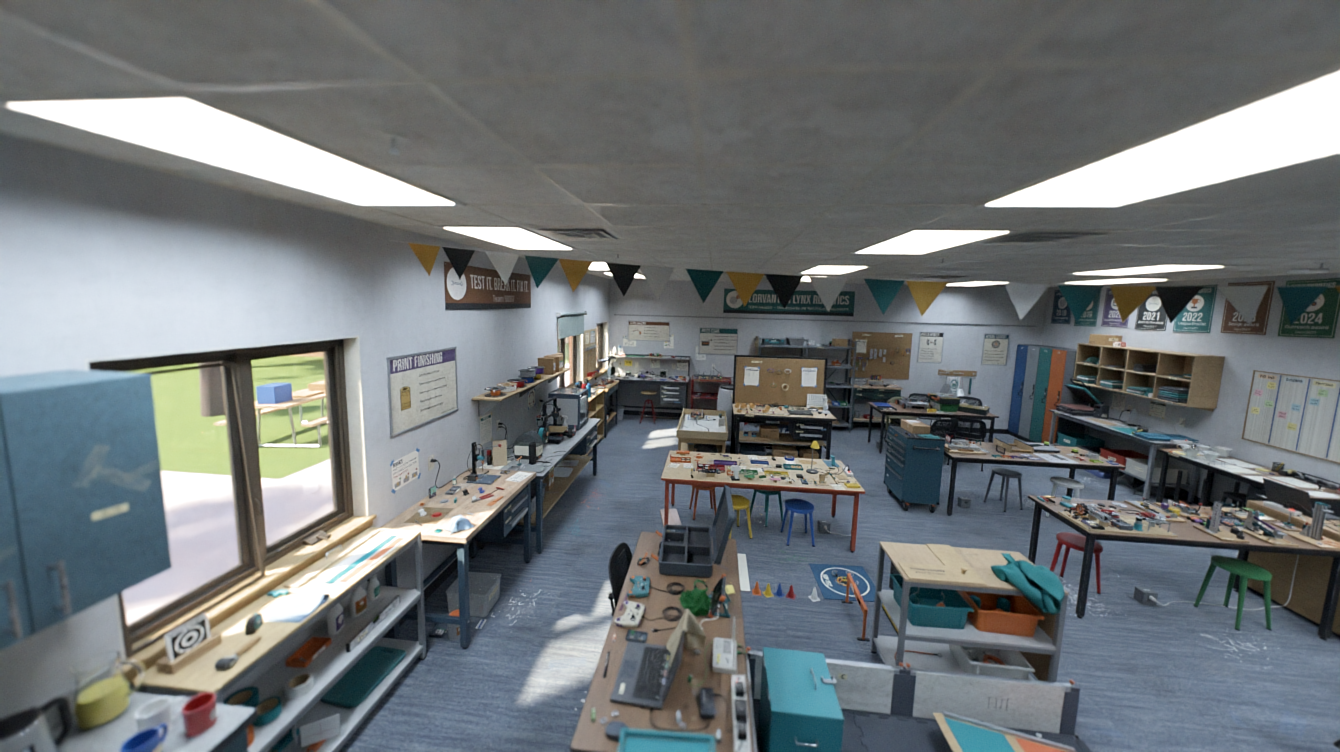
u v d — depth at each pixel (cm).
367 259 281.0
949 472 656.8
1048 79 90.5
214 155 152.2
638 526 476.0
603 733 171.4
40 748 131.9
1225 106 99.8
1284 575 363.9
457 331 382.1
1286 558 363.0
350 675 264.5
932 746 243.0
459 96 104.6
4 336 138.5
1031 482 626.0
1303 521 353.4
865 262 462.0
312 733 222.6
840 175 159.8
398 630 311.3
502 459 427.8
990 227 252.0
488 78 95.3
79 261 154.2
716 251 398.1
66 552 130.8
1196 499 567.2
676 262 514.3
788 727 212.1
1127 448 663.8
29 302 143.3
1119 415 678.8
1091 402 701.1
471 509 327.7
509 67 91.0
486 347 431.7
